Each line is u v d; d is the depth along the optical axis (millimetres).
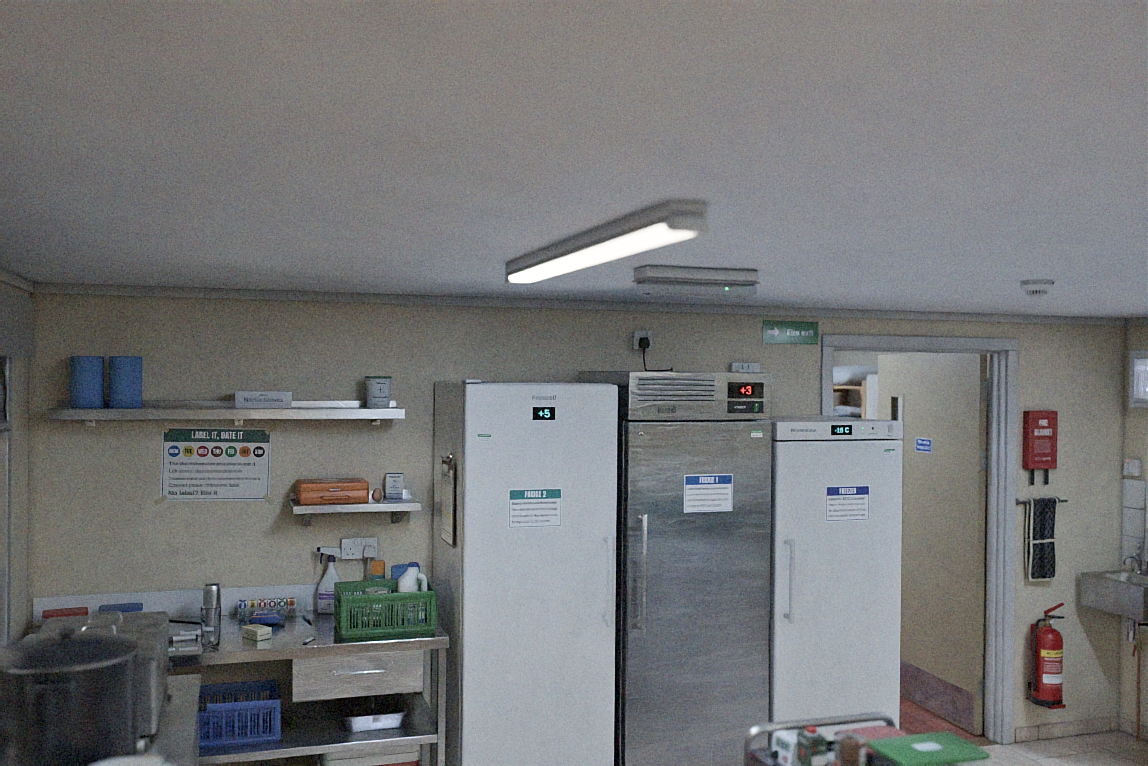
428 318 4527
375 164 1674
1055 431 5495
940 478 5890
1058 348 5552
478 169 1706
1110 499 5667
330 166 1694
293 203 2073
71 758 2434
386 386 4304
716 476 4208
